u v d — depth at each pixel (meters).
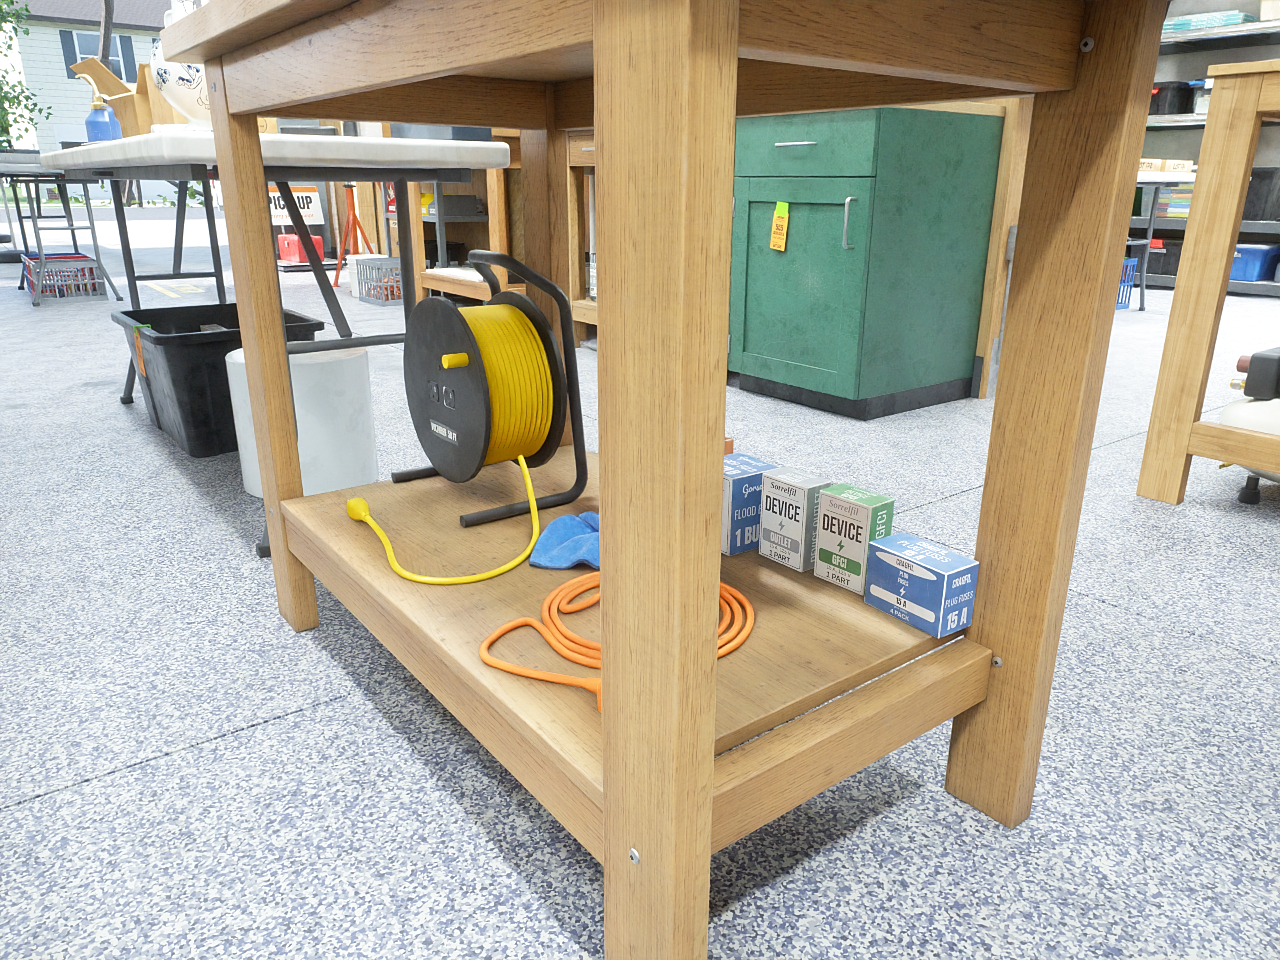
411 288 1.722
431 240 5.793
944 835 0.979
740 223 2.859
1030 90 0.795
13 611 1.467
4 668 1.297
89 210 4.979
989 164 2.738
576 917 0.866
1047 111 0.807
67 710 1.196
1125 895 0.898
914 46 0.649
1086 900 0.891
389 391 3.016
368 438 2.063
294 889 0.897
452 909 0.874
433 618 0.979
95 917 0.861
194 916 0.863
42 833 0.971
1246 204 5.671
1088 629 1.435
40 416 2.666
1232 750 1.130
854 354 2.594
